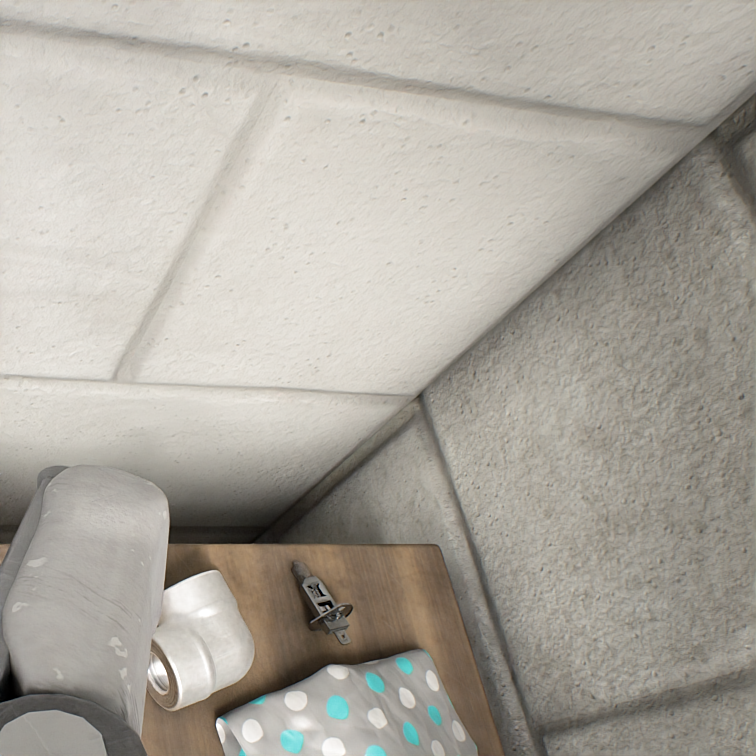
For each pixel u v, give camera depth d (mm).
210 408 518
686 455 364
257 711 398
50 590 64
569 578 421
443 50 302
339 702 397
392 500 557
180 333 442
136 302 416
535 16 293
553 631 431
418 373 502
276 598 441
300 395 519
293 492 646
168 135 325
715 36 308
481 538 479
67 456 558
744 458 340
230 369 479
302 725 395
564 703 424
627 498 391
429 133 336
